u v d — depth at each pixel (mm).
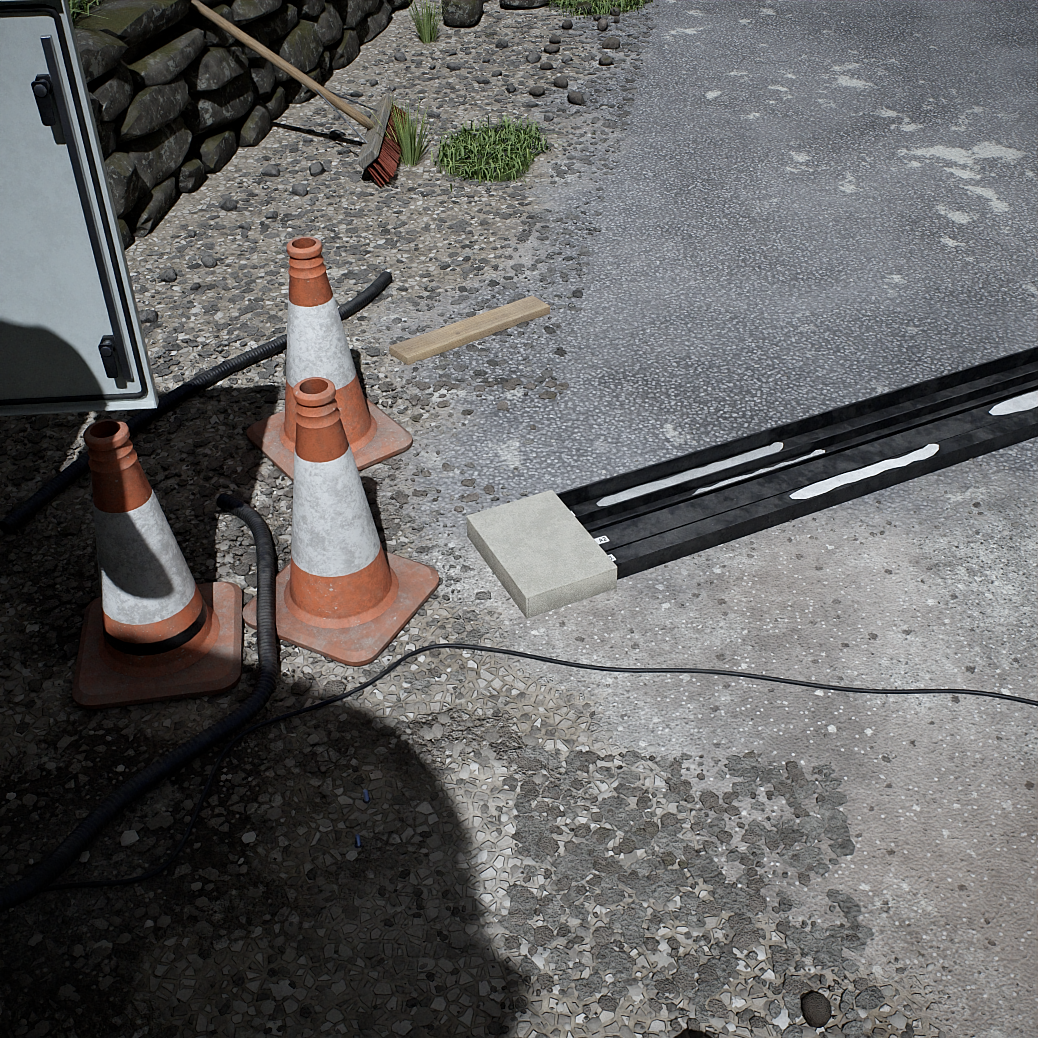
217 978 1723
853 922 1767
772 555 2398
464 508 2524
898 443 2628
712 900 1797
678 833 1891
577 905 1796
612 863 1848
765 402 2811
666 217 3561
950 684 2127
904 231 3470
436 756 2025
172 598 2095
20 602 2326
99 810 1900
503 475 2610
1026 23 4862
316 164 3814
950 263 3319
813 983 1702
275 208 3644
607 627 2248
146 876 1839
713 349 2993
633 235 3474
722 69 4506
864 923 1769
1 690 2155
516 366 2945
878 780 1968
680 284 3249
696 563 2382
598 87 4381
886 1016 1665
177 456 2684
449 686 2141
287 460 2621
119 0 3486
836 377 2889
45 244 1754
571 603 2298
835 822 1902
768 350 2986
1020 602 2285
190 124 3748
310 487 2095
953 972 1708
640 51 4661
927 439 2638
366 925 1785
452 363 2954
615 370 2926
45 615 2303
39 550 2451
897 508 2505
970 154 3879
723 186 3720
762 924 1772
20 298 1802
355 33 4642
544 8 5096
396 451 2663
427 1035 1652
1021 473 2591
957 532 2444
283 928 1780
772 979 1712
